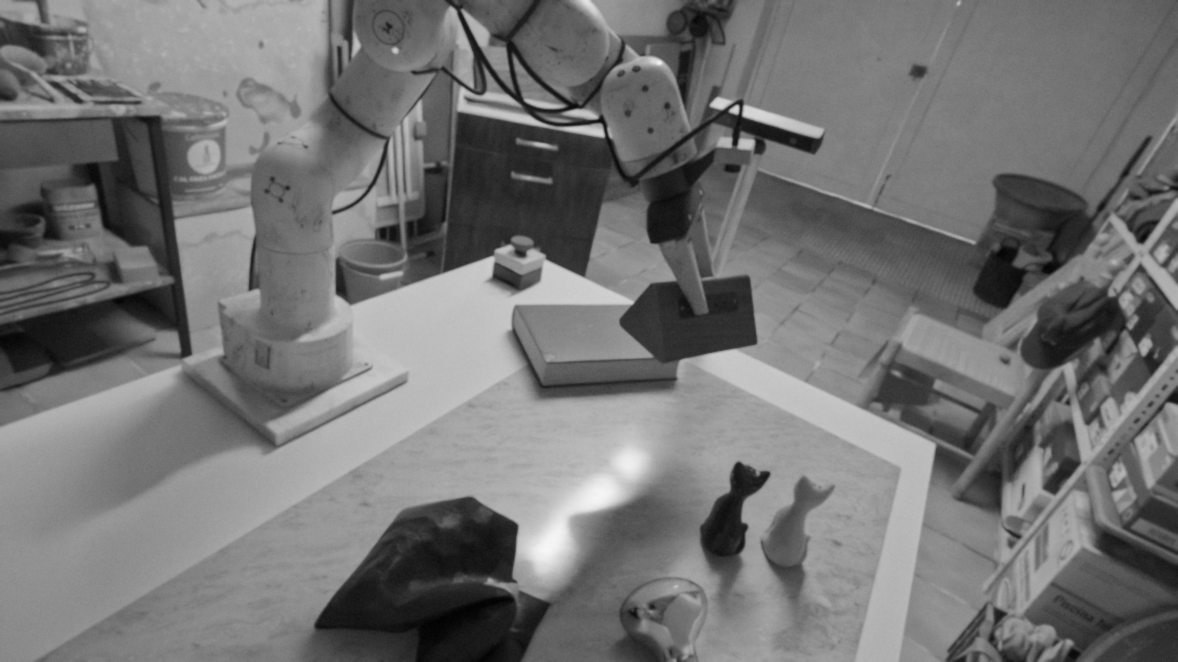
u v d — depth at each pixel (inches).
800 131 33.45
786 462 32.25
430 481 25.98
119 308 81.55
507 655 19.81
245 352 27.45
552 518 25.60
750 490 24.21
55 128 55.60
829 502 30.17
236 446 25.55
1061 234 172.77
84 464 23.25
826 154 203.70
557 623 21.49
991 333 134.41
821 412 37.45
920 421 100.87
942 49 177.29
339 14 92.57
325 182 25.02
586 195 93.93
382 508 24.24
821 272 155.46
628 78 22.33
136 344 76.81
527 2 20.82
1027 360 74.40
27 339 67.30
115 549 20.59
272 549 21.70
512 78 22.44
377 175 30.36
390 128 28.34
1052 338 70.41
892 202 196.94
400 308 37.83
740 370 39.89
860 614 24.58
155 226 76.40
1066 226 171.59
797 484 24.68
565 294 44.24
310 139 25.37
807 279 148.85
